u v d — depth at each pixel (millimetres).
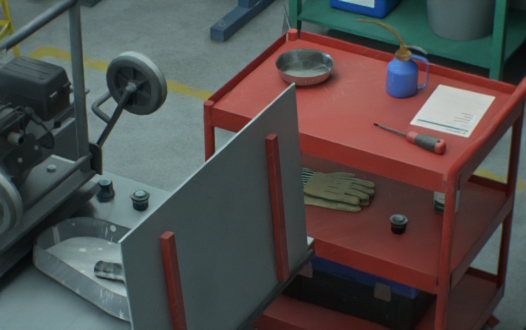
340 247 3653
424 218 3789
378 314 3884
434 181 3406
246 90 3756
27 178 3383
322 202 3844
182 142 4972
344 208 3821
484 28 5179
